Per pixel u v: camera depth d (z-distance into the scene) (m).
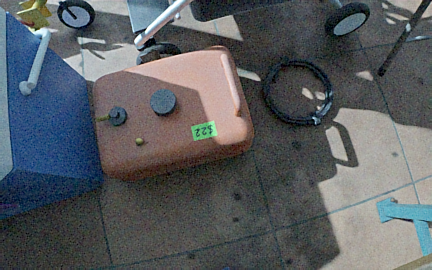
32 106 0.450
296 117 0.706
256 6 0.649
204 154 0.564
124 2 0.832
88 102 0.740
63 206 0.682
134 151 0.547
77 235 0.664
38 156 0.429
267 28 0.796
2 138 0.348
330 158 0.702
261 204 0.678
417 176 0.685
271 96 0.744
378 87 0.749
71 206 0.682
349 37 0.788
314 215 0.669
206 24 0.802
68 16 0.739
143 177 0.649
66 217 0.675
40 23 0.717
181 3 0.502
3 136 0.351
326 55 0.774
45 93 0.510
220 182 0.693
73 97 0.647
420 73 0.759
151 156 0.547
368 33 0.792
